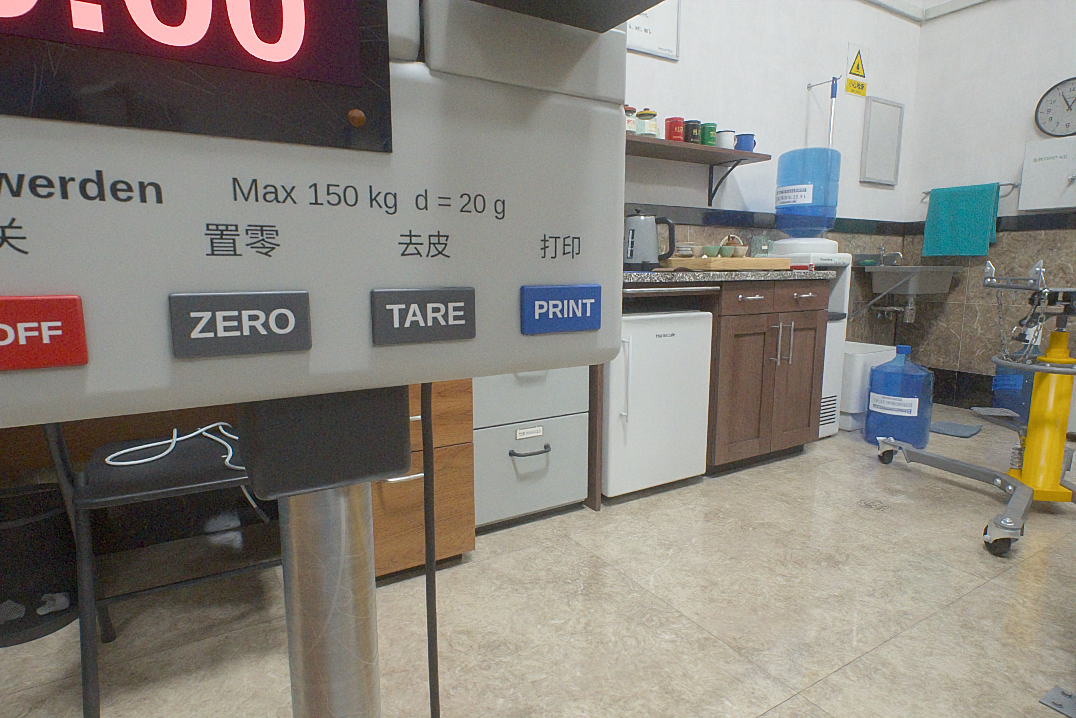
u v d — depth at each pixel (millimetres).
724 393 2264
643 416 2062
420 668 1235
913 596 1505
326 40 192
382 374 218
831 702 1140
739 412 2335
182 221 179
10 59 154
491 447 1795
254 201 188
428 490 389
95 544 1703
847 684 1189
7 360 160
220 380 190
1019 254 3191
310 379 205
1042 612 1436
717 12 2692
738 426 2343
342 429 227
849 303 3466
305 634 248
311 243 199
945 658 1268
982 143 3311
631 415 2032
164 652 1286
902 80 3505
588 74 246
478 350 236
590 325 261
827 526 1907
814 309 2487
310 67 191
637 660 1261
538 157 239
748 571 1627
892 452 2477
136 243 174
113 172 169
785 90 2993
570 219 251
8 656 1273
